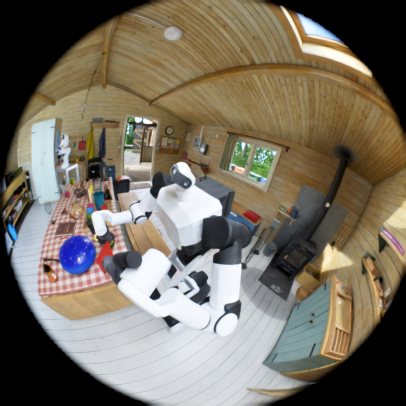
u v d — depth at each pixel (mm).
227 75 885
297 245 1456
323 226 1508
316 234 1610
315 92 545
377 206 544
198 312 228
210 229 357
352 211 1095
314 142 1295
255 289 1395
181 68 993
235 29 268
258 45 380
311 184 1629
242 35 320
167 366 373
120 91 1755
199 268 1573
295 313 885
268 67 563
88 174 2146
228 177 2892
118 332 510
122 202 1674
